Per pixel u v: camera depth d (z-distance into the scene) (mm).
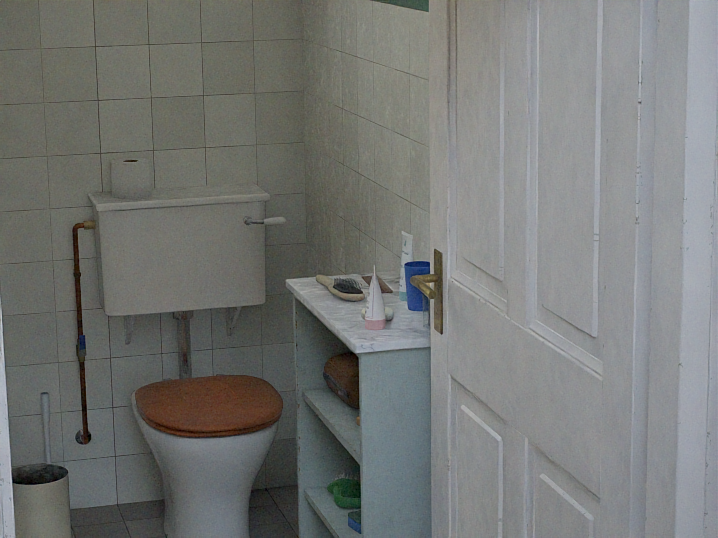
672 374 2326
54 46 4676
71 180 4766
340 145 4525
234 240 4724
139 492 5012
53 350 4853
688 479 2344
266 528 4796
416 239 3920
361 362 3468
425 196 3829
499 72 2916
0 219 4735
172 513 4603
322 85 4666
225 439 4295
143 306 4697
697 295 2288
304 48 4836
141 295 4688
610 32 2441
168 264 4689
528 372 2867
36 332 4829
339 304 3776
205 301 4742
